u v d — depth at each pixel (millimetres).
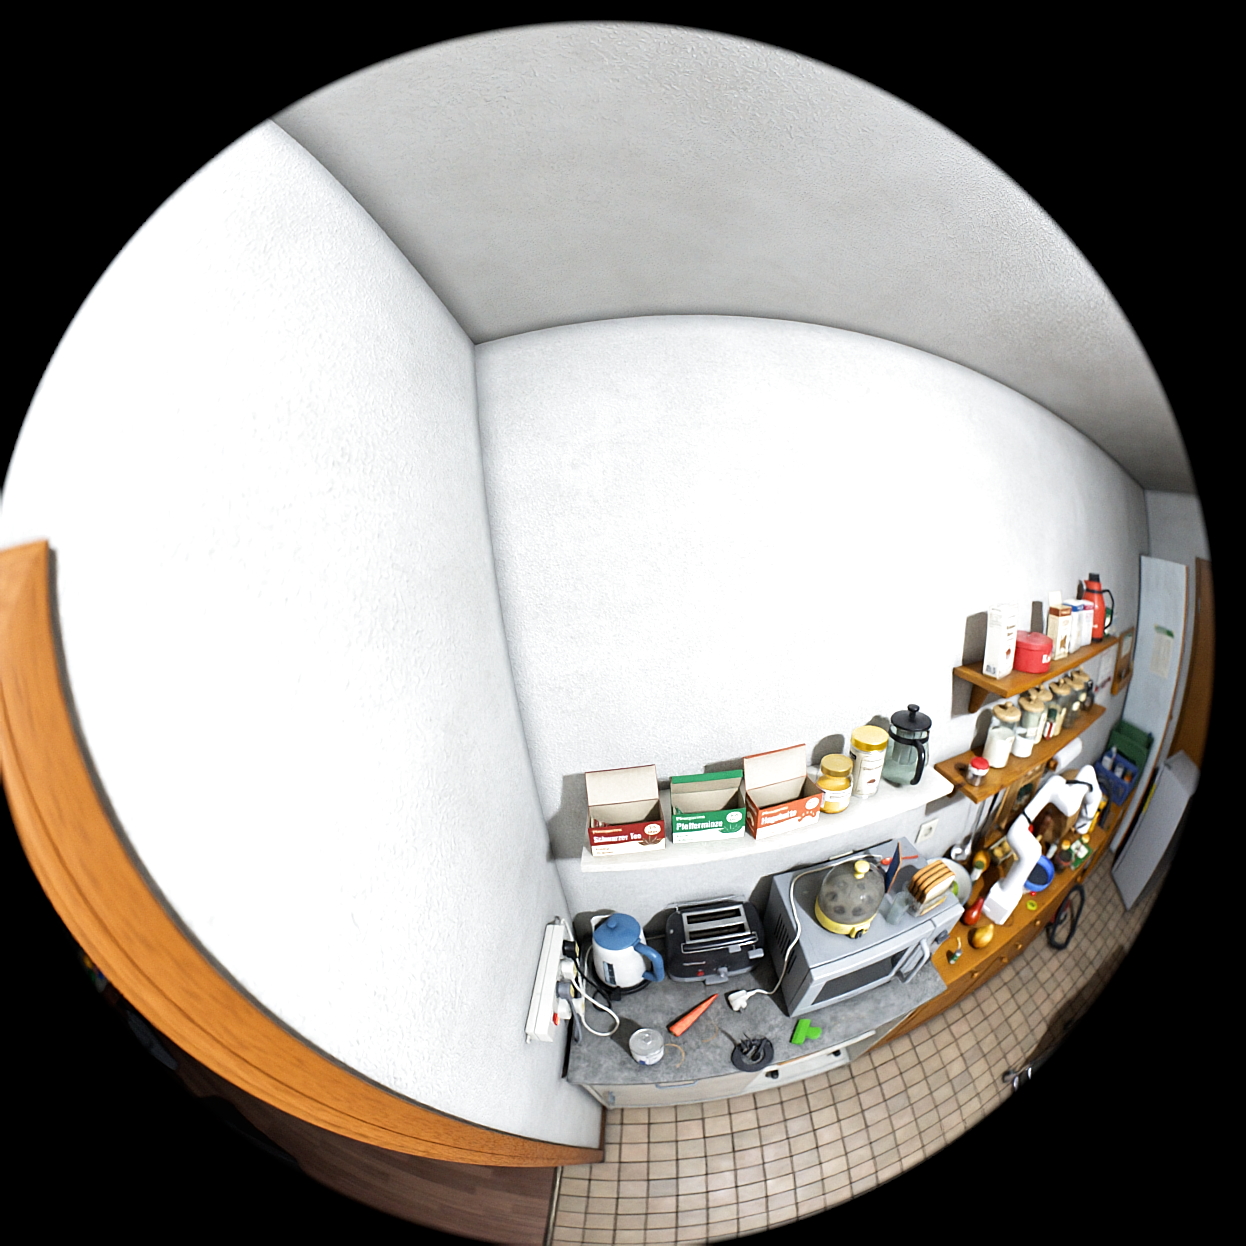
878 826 798
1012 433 526
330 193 112
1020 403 490
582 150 166
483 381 624
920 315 388
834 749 751
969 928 509
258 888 133
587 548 689
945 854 827
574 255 381
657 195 251
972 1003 477
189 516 122
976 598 649
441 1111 144
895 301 378
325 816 218
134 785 71
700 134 128
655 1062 475
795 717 738
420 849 333
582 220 301
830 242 283
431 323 414
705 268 416
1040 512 564
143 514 86
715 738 756
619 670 735
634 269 426
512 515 682
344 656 276
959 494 599
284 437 196
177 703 113
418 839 335
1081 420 357
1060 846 485
